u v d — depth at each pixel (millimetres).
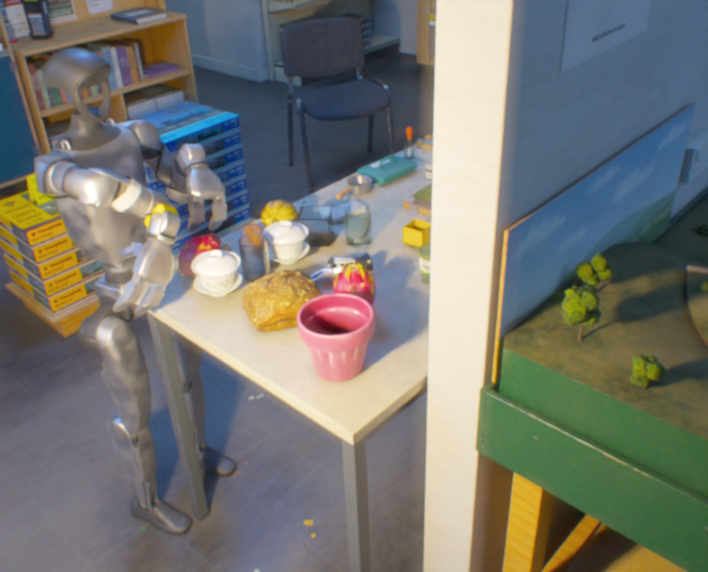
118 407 1825
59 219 2693
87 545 2015
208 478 2205
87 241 1637
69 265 2788
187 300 1607
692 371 1105
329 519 2049
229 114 3173
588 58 1111
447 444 1375
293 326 1489
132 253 1510
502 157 1019
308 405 1290
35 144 4083
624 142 1340
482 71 976
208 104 5379
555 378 1114
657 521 1070
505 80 958
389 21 6334
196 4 5977
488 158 1029
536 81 1018
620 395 1054
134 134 1667
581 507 1171
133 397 1776
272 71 5782
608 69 1181
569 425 1135
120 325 1717
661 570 1637
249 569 1921
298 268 1702
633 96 1297
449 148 1072
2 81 3830
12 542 2036
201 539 2012
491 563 1599
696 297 1281
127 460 1933
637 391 1062
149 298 1478
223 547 1986
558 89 1075
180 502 2130
